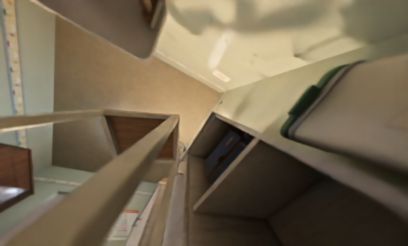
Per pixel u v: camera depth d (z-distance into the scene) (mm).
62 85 1952
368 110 163
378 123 151
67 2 272
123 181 88
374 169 281
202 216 321
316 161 118
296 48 568
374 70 171
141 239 472
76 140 2476
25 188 1864
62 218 58
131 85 2107
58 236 51
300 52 580
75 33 1665
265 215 410
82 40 1713
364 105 168
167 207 382
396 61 155
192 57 1257
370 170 286
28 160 1692
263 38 598
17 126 247
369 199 253
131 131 595
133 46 331
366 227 241
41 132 2124
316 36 472
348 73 199
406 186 237
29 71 1587
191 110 2526
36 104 1844
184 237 259
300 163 280
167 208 379
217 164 428
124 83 2074
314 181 337
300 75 642
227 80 1467
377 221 234
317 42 493
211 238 275
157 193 712
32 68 1599
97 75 1955
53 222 56
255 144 225
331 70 223
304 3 387
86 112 412
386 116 147
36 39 1501
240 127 290
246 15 519
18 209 1833
